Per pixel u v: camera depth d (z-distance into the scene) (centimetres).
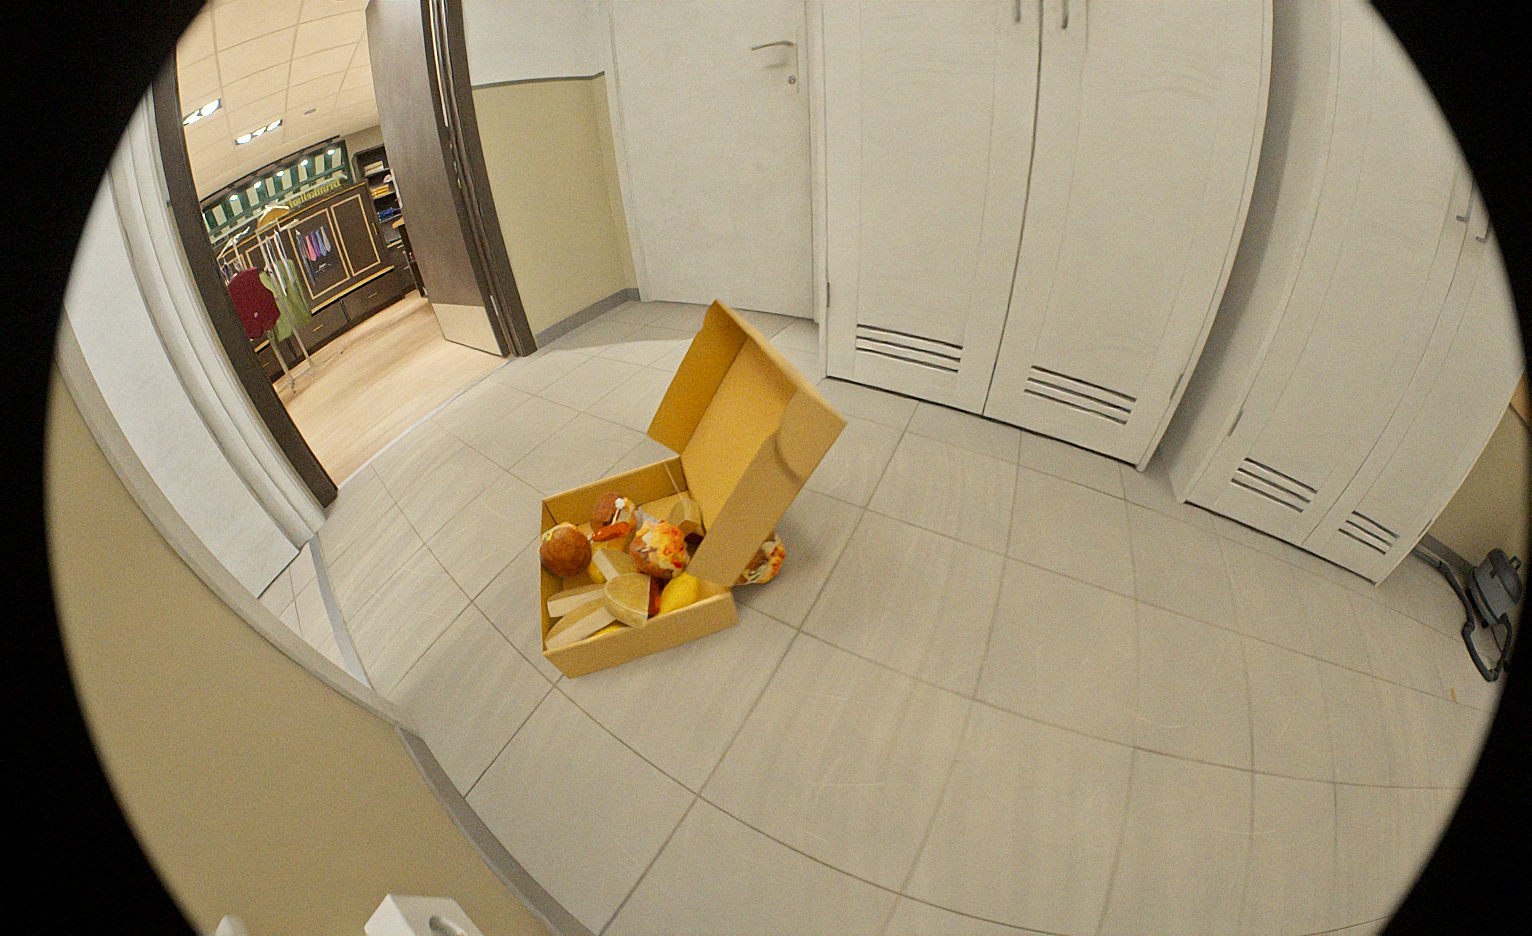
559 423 115.4
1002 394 100.3
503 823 39.6
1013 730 50.1
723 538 53.6
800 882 37.5
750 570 66.2
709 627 64.3
